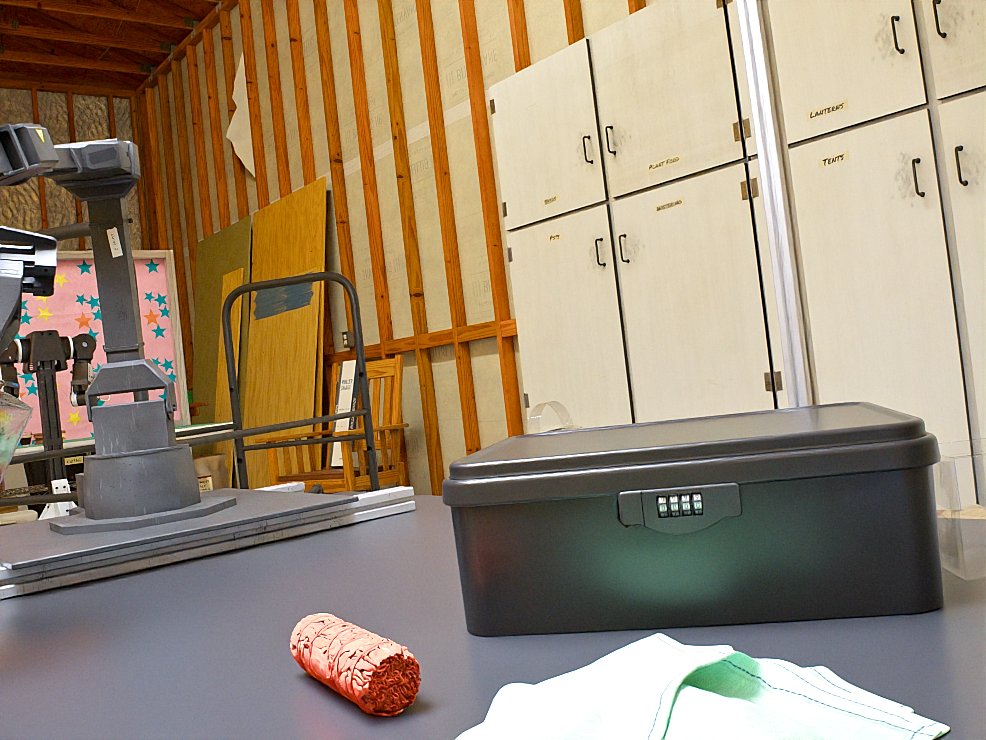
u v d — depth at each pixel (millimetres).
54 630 675
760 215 2833
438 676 478
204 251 8090
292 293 6534
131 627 662
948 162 2359
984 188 2291
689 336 3092
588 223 3427
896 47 2408
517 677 462
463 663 496
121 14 7608
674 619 514
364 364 2904
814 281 2703
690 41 2988
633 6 4030
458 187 5284
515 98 3695
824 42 2610
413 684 431
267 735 417
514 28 4665
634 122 3208
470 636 547
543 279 3648
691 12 2974
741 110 2880
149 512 1010
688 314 3088
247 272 7280
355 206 6205
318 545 945
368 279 6142
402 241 5784
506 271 5002
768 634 482
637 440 594
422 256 5623
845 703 362
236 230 7522
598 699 360
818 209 2673
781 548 499
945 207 2395
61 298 4390
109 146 953
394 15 5668
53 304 4363
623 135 3254
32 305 4300
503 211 3806
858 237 2580
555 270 3589
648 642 469
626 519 513
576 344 3528
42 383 3468
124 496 1002
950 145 2350
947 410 2414
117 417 1050
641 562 518
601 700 360
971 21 2277
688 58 3000
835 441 493
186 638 614
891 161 2483
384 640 444
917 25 2410
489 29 4957
